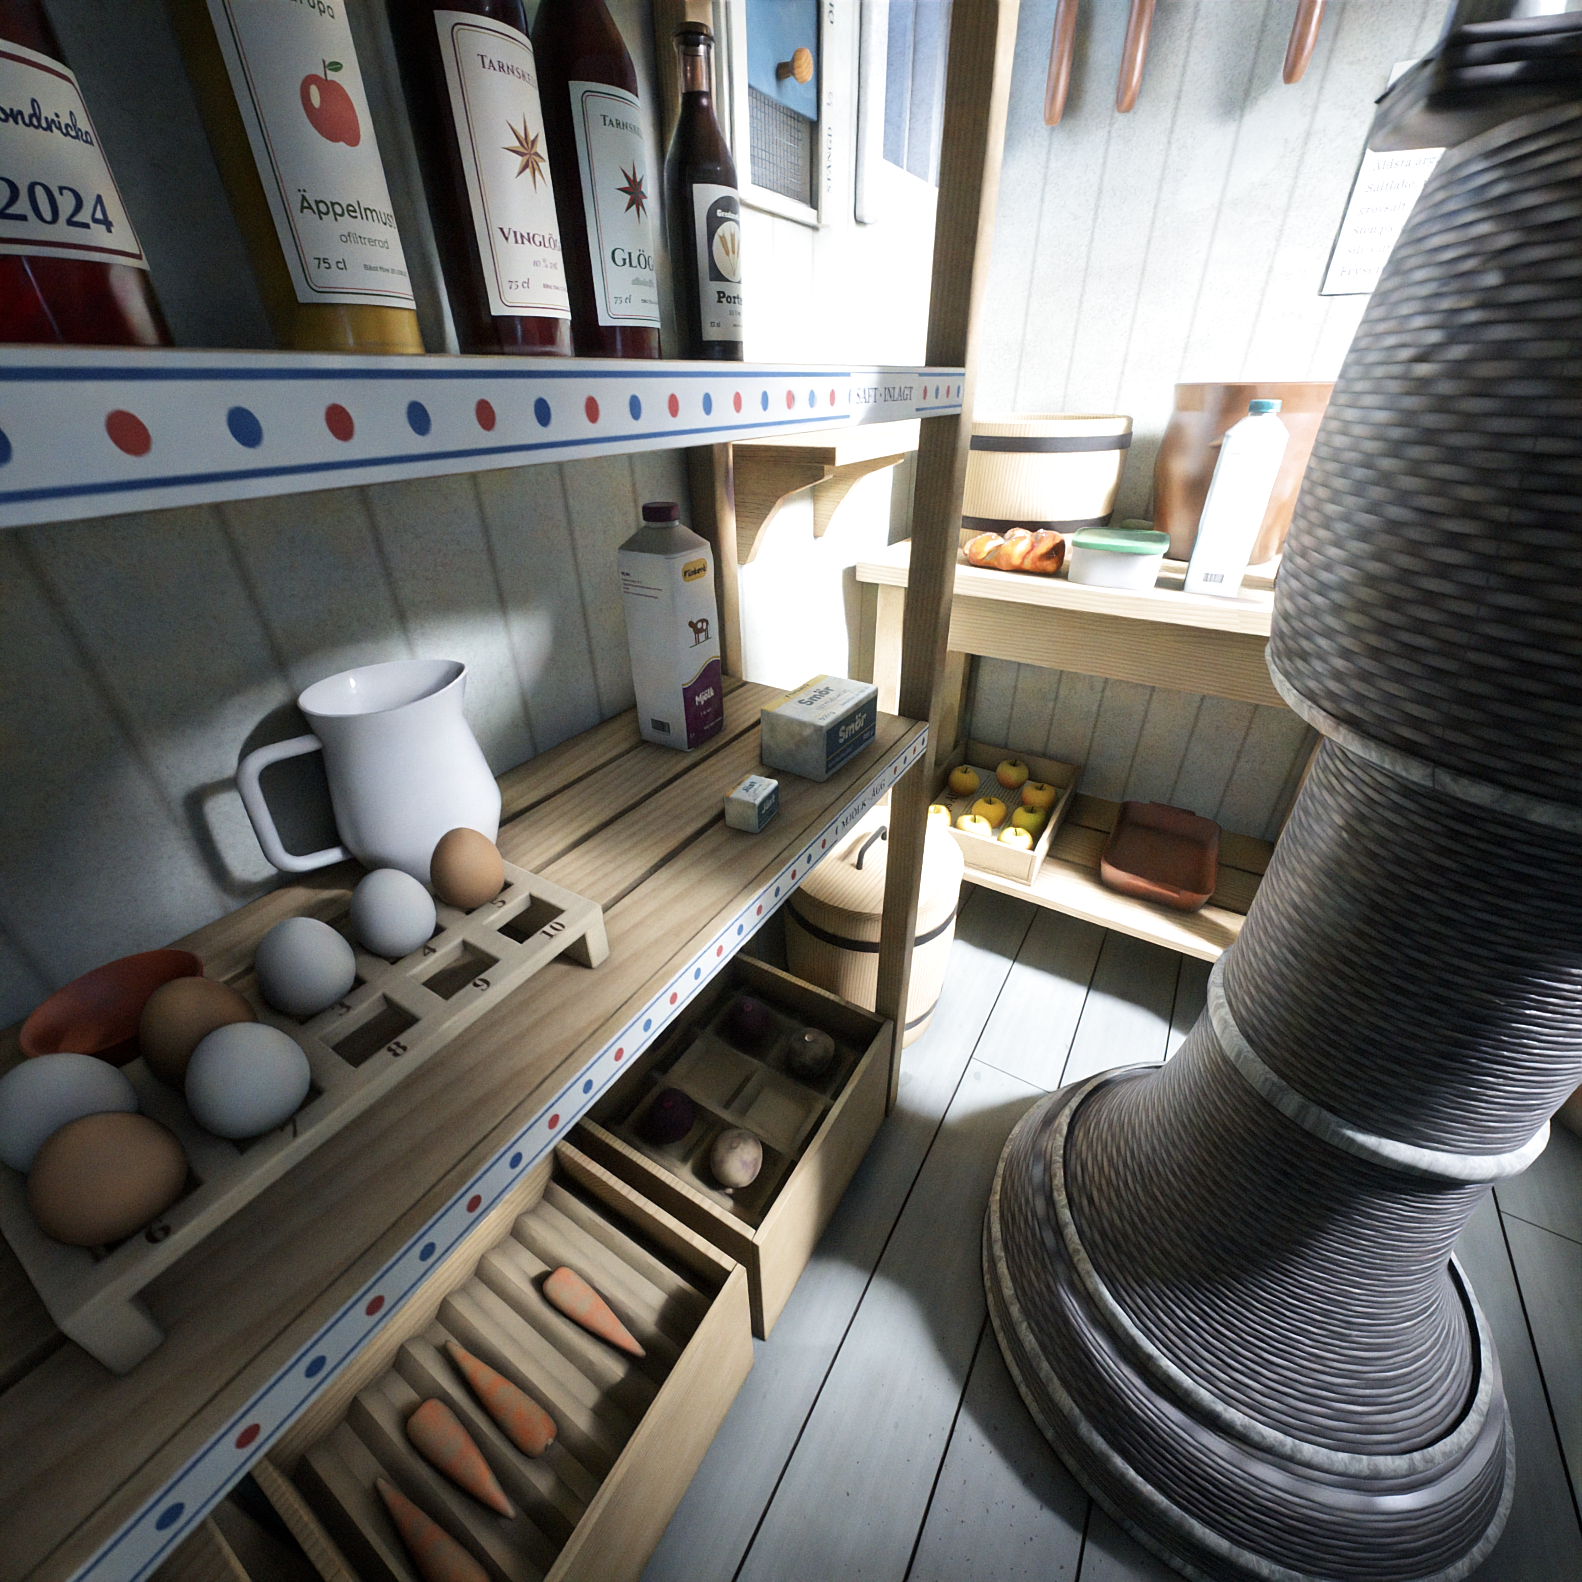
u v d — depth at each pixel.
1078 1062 1.229
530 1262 0.805
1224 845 1.421
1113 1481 0.712
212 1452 0.253
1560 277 0.300
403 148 0.471
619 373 0.283
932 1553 0.717
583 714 0.752
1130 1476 0.686
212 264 0.405
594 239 0.492
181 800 0.460
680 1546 0.723
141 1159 0.265
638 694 0.706
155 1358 0.271
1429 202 0.382
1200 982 1.388
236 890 0.503
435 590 0.572
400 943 0.392
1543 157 0.309
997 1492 0.756
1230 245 1.105
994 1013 1.326
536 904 0.449
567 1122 0.386
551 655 0.693
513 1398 0.675
